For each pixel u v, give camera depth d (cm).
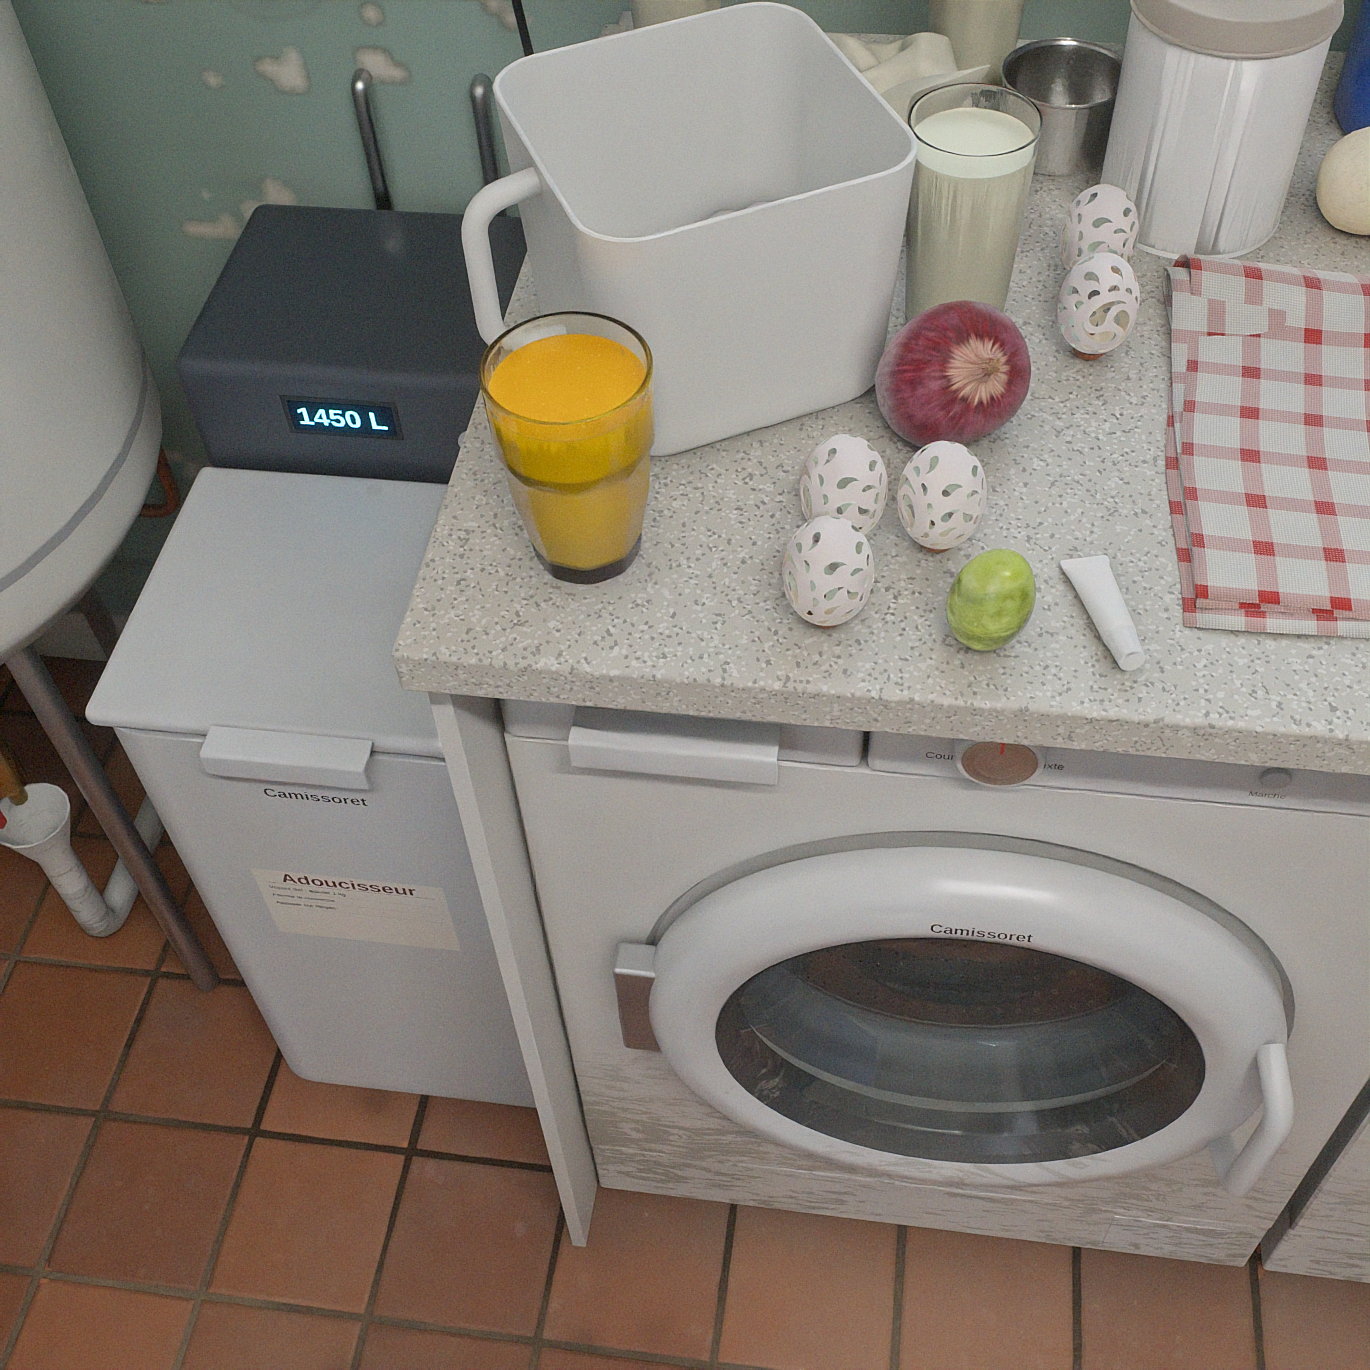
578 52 86.5
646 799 100.4
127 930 174.4
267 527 127.3
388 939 136.0
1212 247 95.8
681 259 76.9
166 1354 146.0
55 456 118.2
